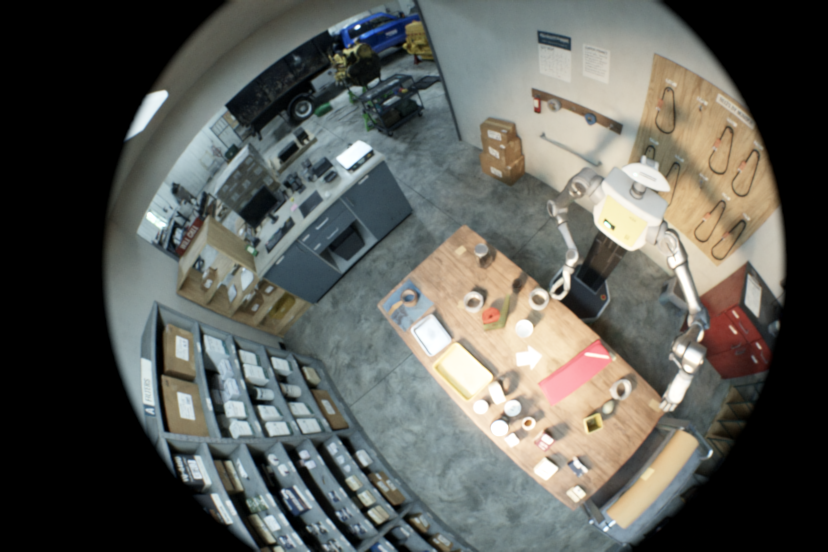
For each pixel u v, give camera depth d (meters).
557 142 2.137
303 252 2.206
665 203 0.752
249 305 2.337
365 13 7.887
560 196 1.245
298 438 1.277
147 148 0.800
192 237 1.638
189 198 7.378
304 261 2.320
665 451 0.579
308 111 5.997
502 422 0.978
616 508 0.519
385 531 0.990
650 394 0.928
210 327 1.261
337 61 4.397
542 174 2.717
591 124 1.575
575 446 0.948
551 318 1.301
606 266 1.502
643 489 0.502
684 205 1.307
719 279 1.274
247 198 4.175
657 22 0.520
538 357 1.228
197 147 6.857
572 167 2.229
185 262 1.510
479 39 1.702
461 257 1.612
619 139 1.513
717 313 1.094
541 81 1.677
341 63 4.256
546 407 1.097
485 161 2.861
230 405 0.993
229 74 1.056
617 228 0.954
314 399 1.912
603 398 1.021
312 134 5.017
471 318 1.424
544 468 0.888
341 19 1.341
